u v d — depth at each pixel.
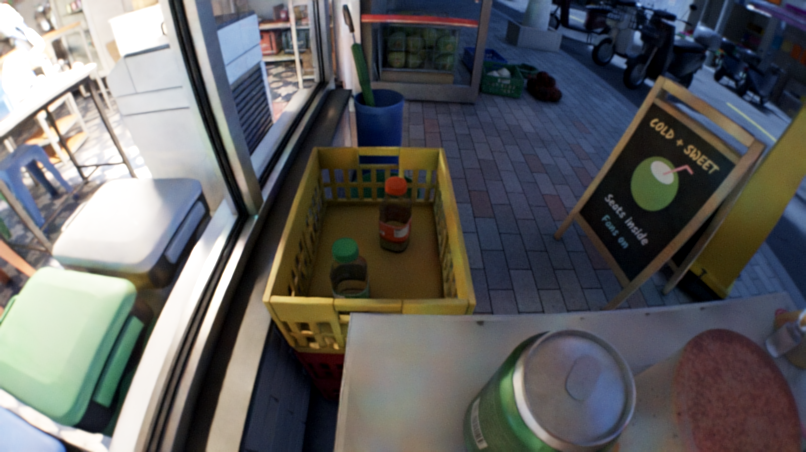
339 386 0.742
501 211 1.481
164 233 0.610
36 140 1.592
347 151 0.755
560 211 1.500
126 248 0.556
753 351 0.130
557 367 0.125
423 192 1.560
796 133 0.617
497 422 0.130
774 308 0.258
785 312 0.251
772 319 0.247
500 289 1.168
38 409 0.301
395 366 0.235
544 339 0.133
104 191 0.688
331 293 0.678
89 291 0.468
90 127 2.217
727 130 0.647
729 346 0.135
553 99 2.527
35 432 0.274
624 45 3.576
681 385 0.122
